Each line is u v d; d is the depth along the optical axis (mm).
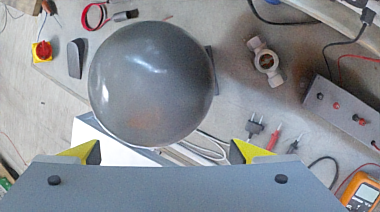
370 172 457
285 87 502
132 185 96
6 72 2136
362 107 410
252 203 86
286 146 527
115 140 673
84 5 643
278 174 102
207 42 543
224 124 570
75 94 722
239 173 107
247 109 543
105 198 86
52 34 713
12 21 1960
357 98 411
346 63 439
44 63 752
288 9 462
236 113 555
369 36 181
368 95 432
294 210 80
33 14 740
